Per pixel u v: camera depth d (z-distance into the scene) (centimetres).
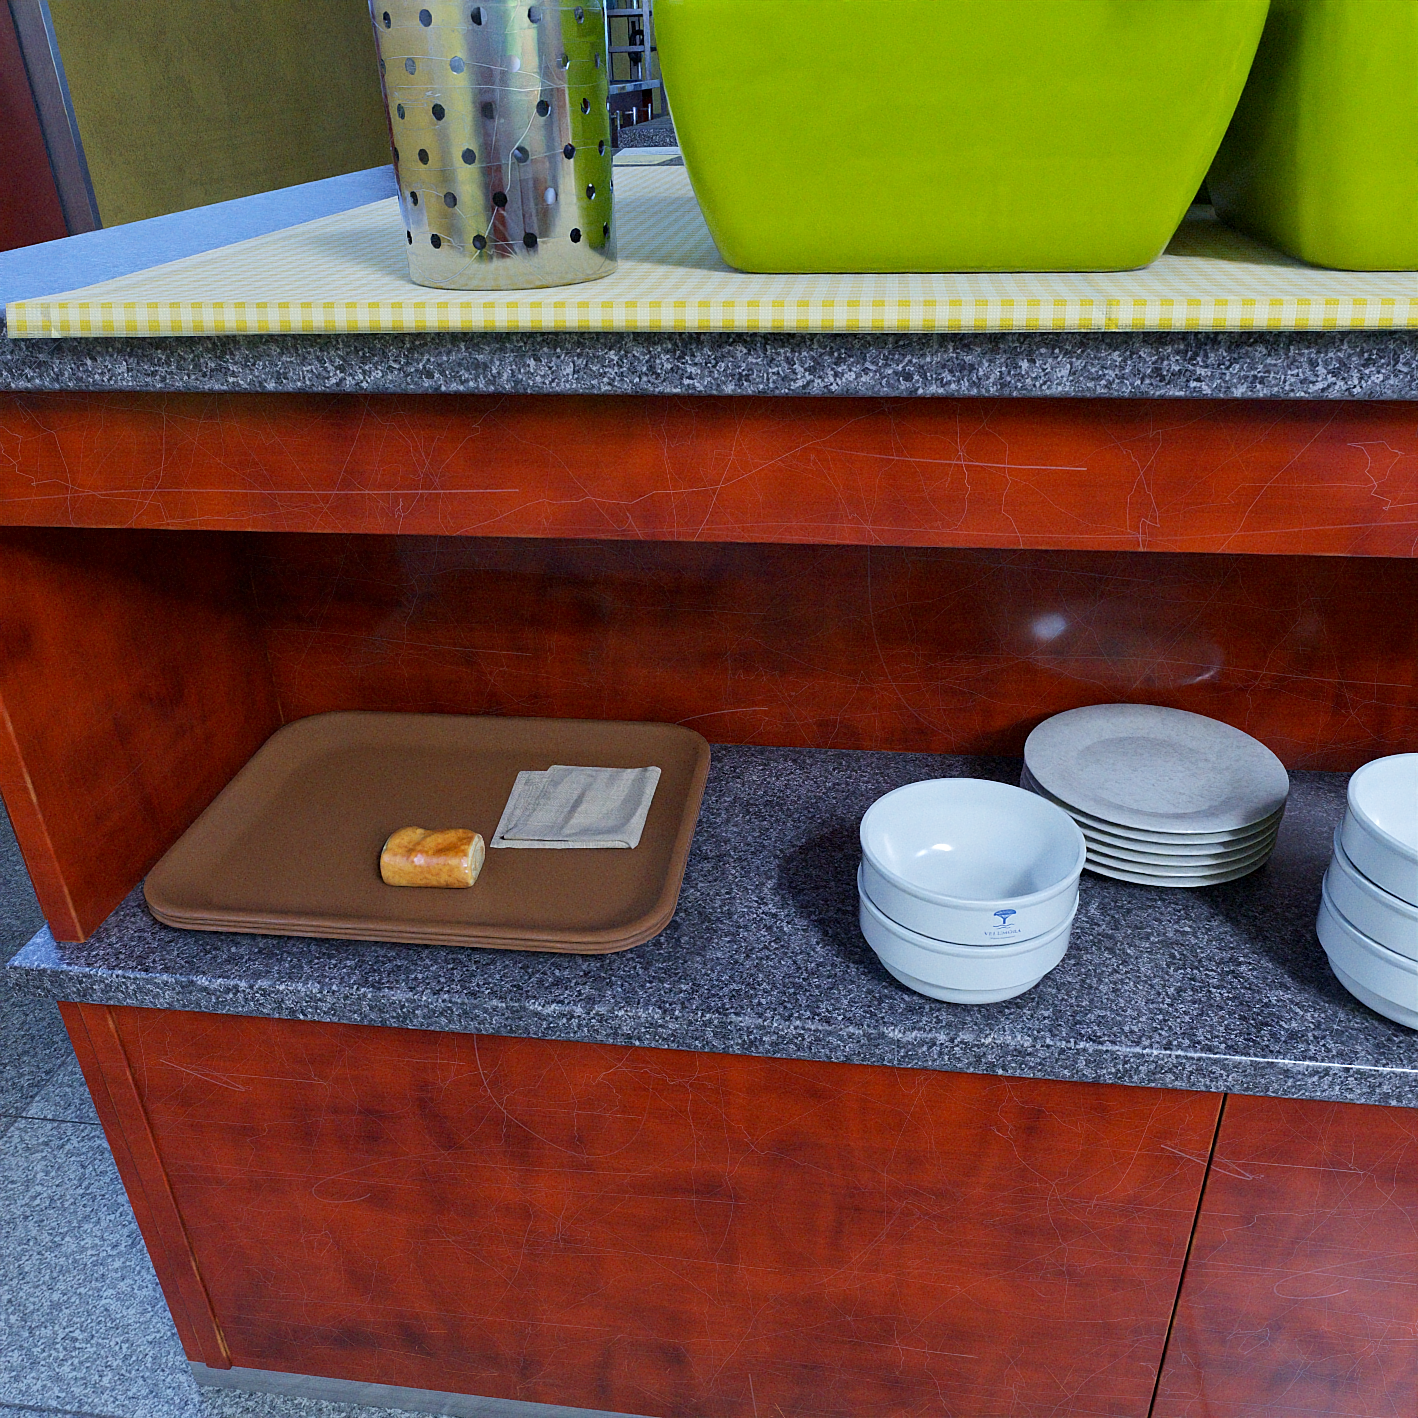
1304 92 51.6
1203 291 51.7
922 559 91.7
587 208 57.4
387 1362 99.4
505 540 95.6
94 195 261.5
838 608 94.5
